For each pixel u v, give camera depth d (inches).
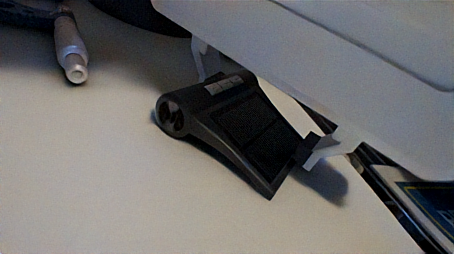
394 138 4.68
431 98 4.06
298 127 8.97
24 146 4.40
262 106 7.66
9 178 3.88
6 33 6.73
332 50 4.65
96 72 6.91
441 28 3.57
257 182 5.57
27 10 7.29
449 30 3.53
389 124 4.63
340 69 4.71
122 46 8.64
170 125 5.82
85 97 5.98
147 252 3.84
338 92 4.92
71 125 5.17
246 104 7.19
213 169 5.73
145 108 6.51
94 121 5.50
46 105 5.32
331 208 6.25
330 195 6.63
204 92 6.09
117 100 6.34
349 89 4.78
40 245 3.37
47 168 4.26
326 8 4.49
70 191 4.11
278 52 5.28
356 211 6.53
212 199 5.06
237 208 5.13
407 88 4.20
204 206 4.86
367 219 6.44
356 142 5.49
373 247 5.74
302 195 6.21
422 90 4.09
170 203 4.64
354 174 7.92
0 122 4.57
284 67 5.35
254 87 8.06
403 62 4.16
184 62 9.56
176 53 9.91
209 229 4.53
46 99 5.45
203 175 5.47
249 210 5.21
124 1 10.11
